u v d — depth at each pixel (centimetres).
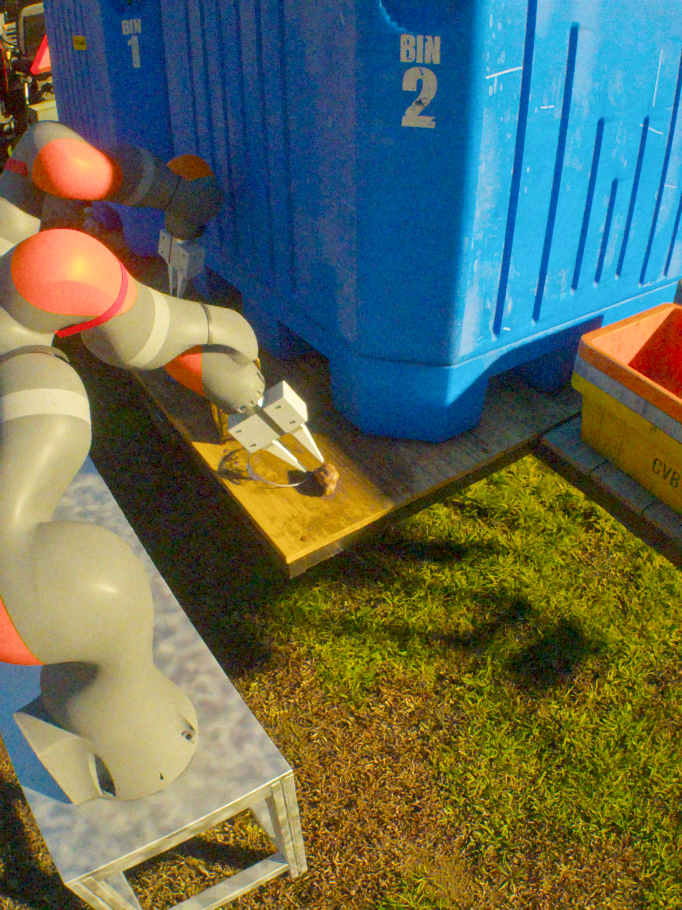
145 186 139.0
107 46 187.3
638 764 154.0
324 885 134.3
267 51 125.4
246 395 125.7
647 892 127.7
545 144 119.9
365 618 192.4
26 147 119.2
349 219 127.5
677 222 163.2
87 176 120.9
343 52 106.8
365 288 134.1
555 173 127.6
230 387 123.3
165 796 95.1
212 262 194.3
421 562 207.5
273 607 195.8
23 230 125.5
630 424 139.5
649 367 163.6
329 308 147.4
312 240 141.9
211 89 151.7
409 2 98.7
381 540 214.2
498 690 173.9
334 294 143.3
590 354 142.2
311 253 144.4
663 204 154.0
